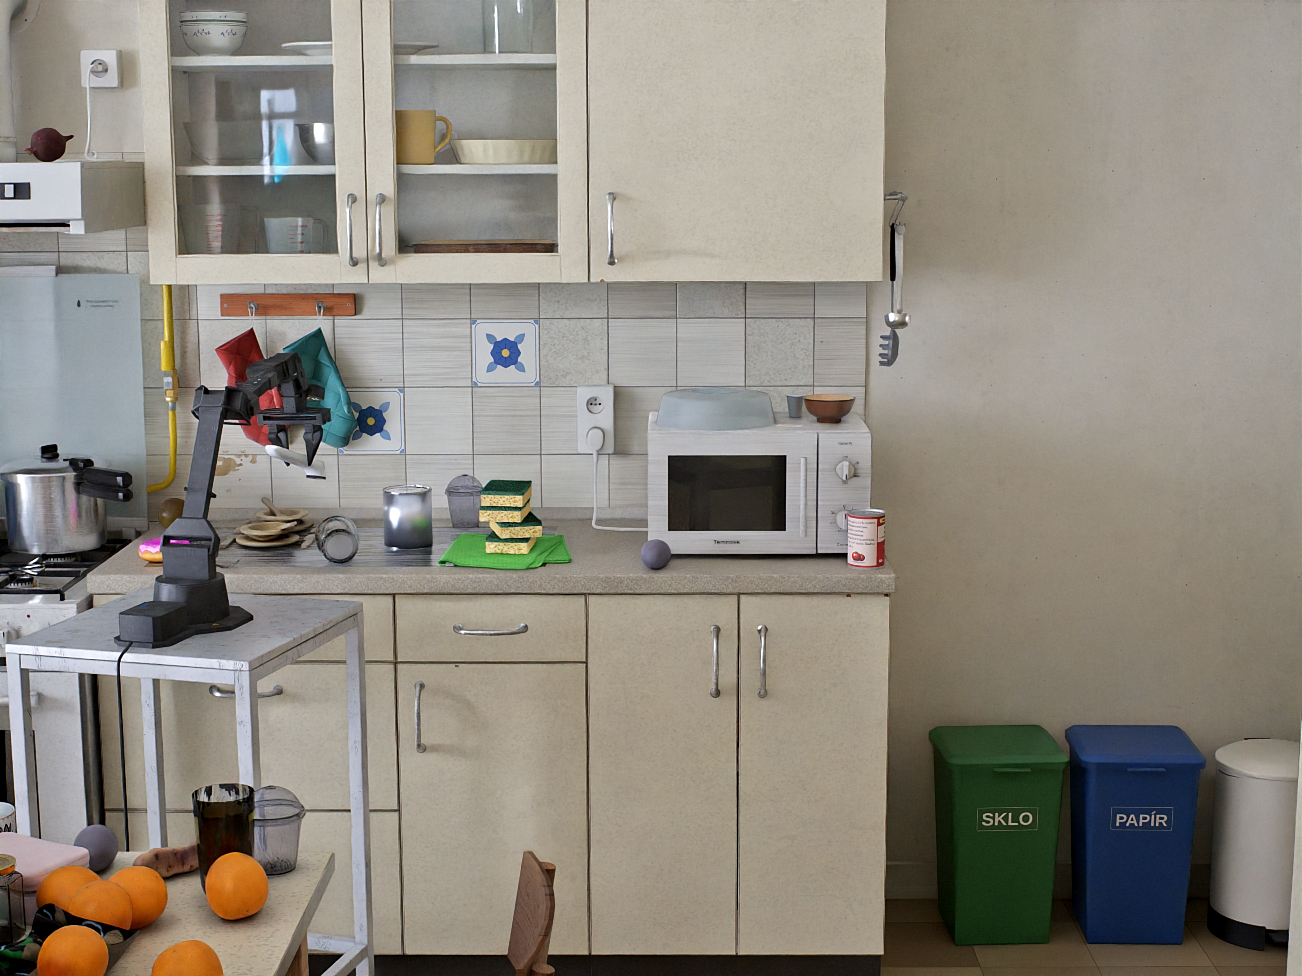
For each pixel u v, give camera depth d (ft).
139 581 12.623
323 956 13.355
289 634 11.321
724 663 12.741
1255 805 13.811
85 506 13.589
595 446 14.190
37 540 13.496
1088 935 14.062
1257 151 14.021
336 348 14.306
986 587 14.581
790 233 13.050
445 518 14.469
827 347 14.266
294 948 7.935
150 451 14.450
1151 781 13.786
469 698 12.799
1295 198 14.074
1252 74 13.930
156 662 10.866
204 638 11.231
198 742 12.869
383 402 14.368
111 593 12.709
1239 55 13.909
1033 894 13.997
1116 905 14.002
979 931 14.042
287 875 8.592
